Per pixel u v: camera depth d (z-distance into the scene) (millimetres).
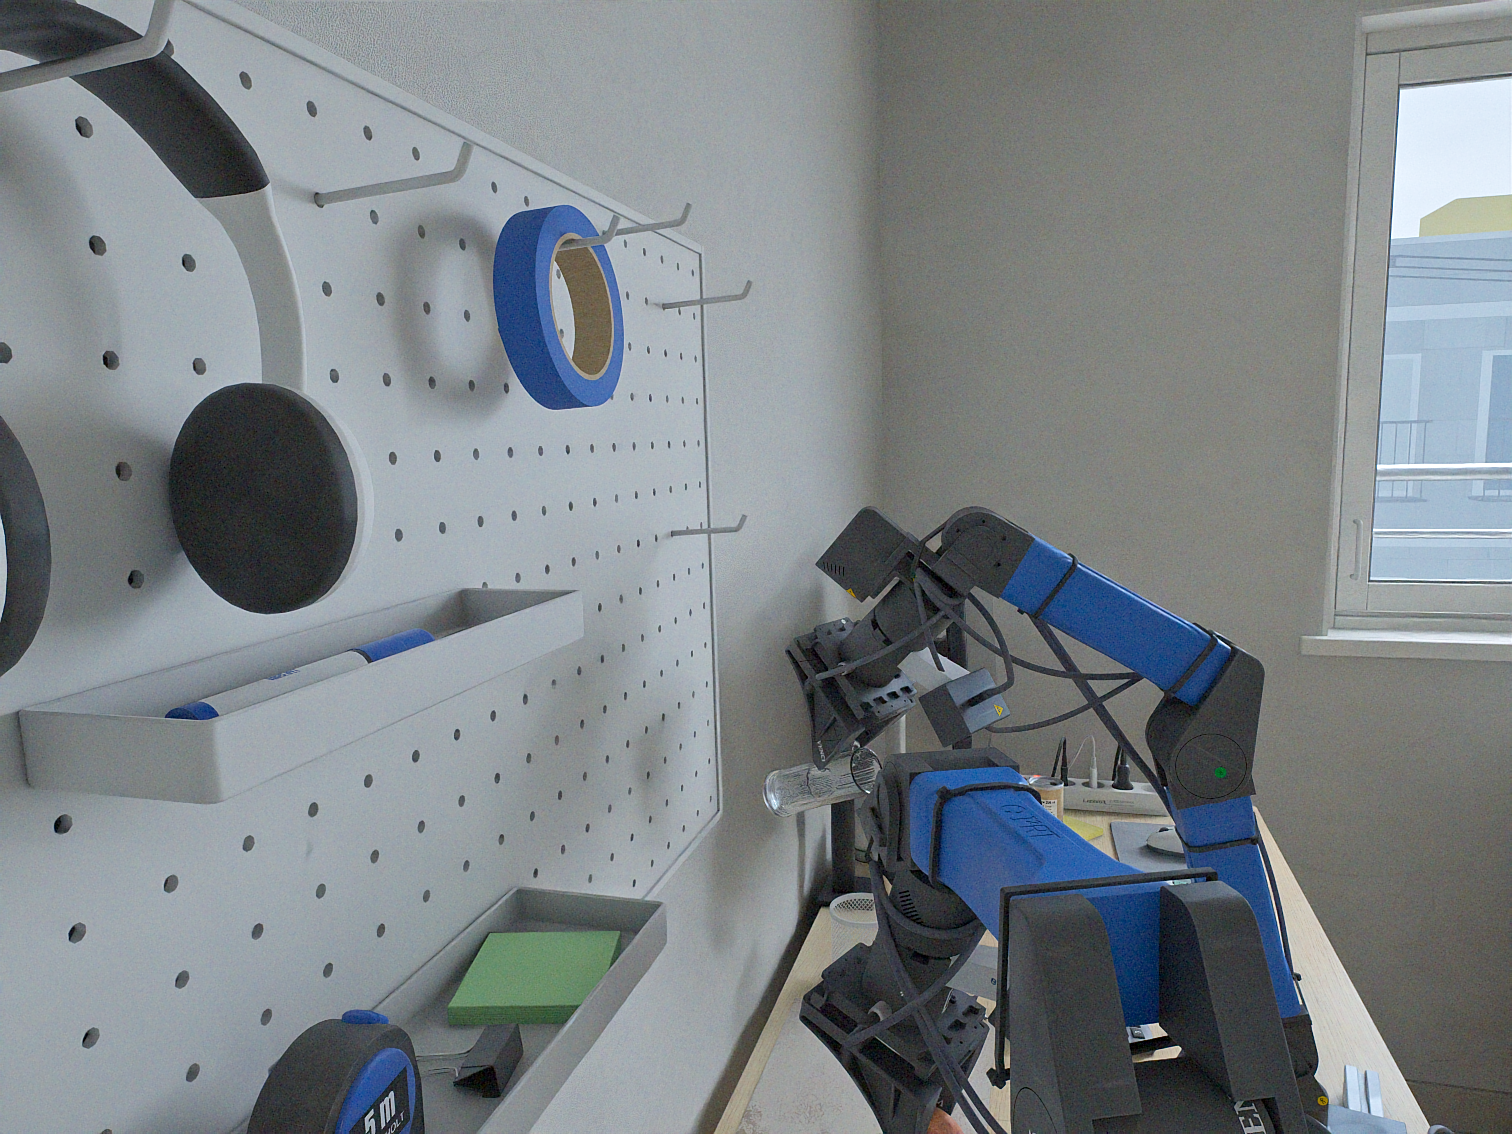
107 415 346
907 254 2060
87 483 339
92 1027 346
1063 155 1954
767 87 1233
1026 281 2005
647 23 867
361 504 359
